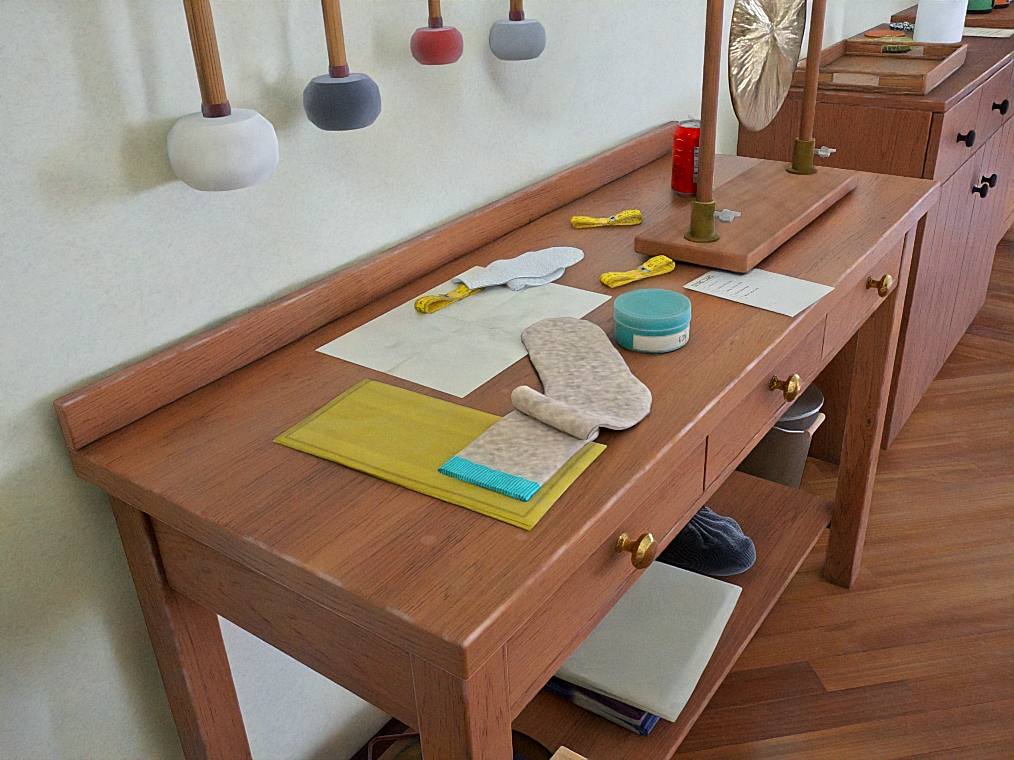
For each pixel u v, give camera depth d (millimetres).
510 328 1079
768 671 1662
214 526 776
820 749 1510
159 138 910
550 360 988
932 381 2560
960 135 1926
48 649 949
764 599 1593
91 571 968
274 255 1064
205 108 875
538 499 774
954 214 2104
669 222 1294
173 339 980
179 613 970
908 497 2098
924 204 1449
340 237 1142
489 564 708
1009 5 2811
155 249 937
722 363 980
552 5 1379
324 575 706
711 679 1440
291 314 1060
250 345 1022
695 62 1798
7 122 791
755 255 1188
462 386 960
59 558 934
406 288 1201
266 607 841
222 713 1058
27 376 860
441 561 714
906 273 1557
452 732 724
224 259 1009
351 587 692
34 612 926
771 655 1695
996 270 3228
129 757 1071
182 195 947
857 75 2002
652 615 1479
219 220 991
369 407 923
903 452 2259
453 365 1003
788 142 1979
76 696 991
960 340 2771
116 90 863
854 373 1648
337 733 1385
